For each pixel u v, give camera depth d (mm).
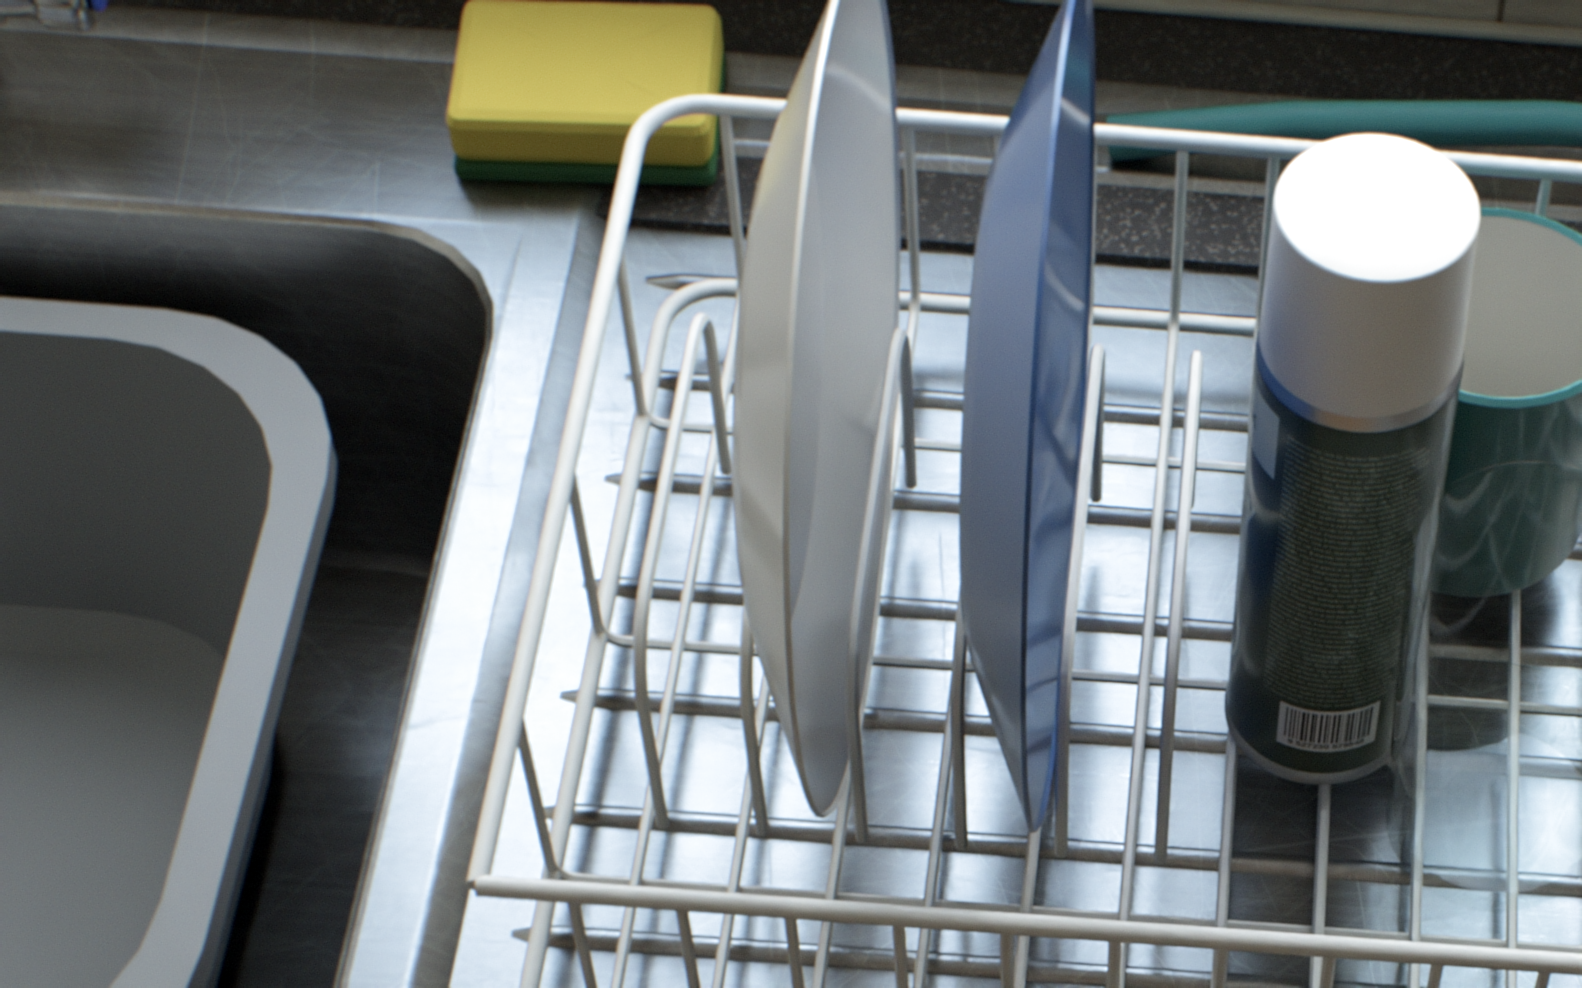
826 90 924
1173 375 1095
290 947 1167
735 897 874
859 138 972
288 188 1134
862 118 969
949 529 1081
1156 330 1133
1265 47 1206
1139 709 1020
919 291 1101
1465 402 969
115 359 1135
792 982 907
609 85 1128
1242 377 1124
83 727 1206
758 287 837
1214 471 1080
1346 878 1016
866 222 999
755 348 835
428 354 1173
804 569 981
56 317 1133
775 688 871
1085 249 1021
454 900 989
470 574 1050
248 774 1038
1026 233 822
